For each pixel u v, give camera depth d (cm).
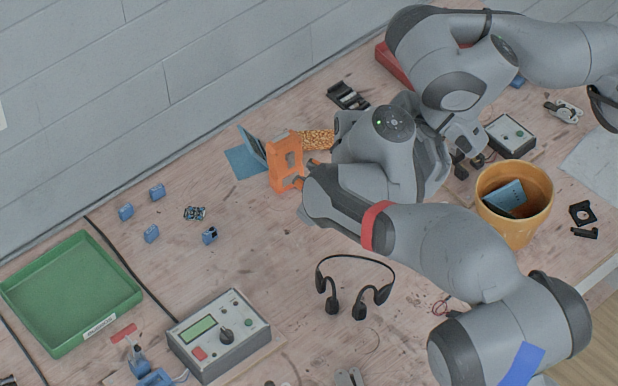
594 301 280.2
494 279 155.6
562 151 240.5
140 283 227.5
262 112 254.8
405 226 168.1
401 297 221.0
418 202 187.6
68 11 208.7
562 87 202.9
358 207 175.0
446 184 236.1
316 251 229.7
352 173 185.9
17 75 209.8
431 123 202.8
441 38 194.1
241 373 212.5
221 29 236.2
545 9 310.9
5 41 203.6
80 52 216.0
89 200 241.0
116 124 233.0
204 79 241.7
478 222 161.7
